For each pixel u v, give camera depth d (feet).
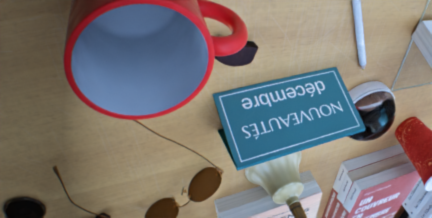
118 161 1.034
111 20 0.709
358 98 1.383
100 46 0.659
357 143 1.774
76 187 1.003
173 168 1.203
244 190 1.555
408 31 1.328
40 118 0.770
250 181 1.490
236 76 1.060
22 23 0.594
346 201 1.871
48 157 0.864
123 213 1.225
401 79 1.551
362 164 1.855
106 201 1.128
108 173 1.044
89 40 0.624
